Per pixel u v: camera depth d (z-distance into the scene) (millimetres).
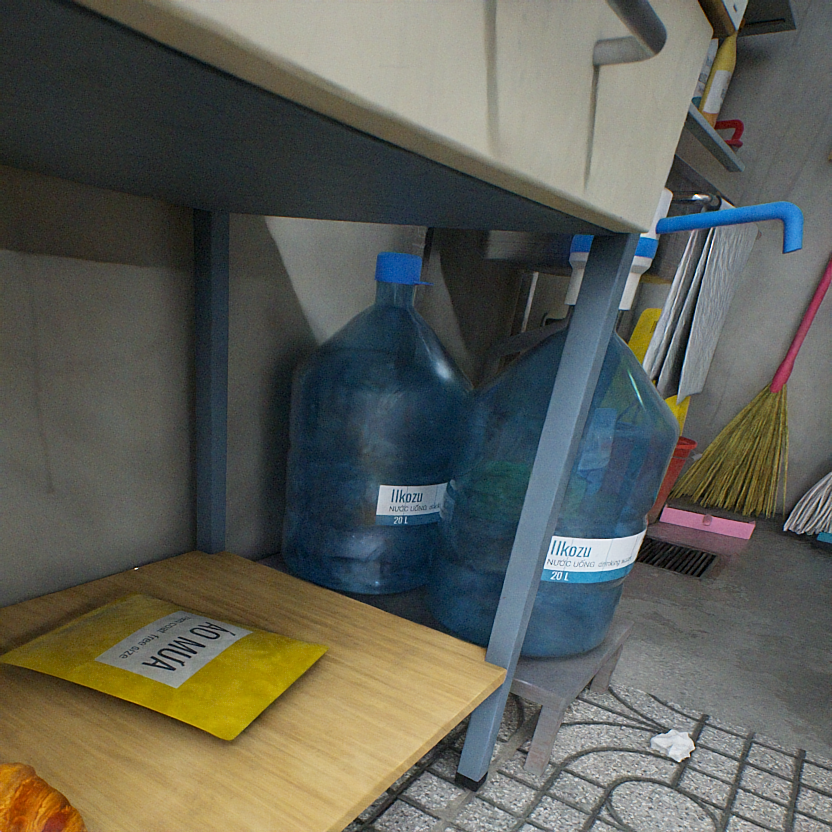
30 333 717
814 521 2007
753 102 2026
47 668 639
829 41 1914
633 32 326
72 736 584
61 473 804
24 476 768
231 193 561
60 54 229
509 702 1061
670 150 511
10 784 458
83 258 734
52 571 844
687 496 2428
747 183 2087
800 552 1941
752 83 2016
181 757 572
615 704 1090
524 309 1544
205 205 705
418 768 891
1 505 759
